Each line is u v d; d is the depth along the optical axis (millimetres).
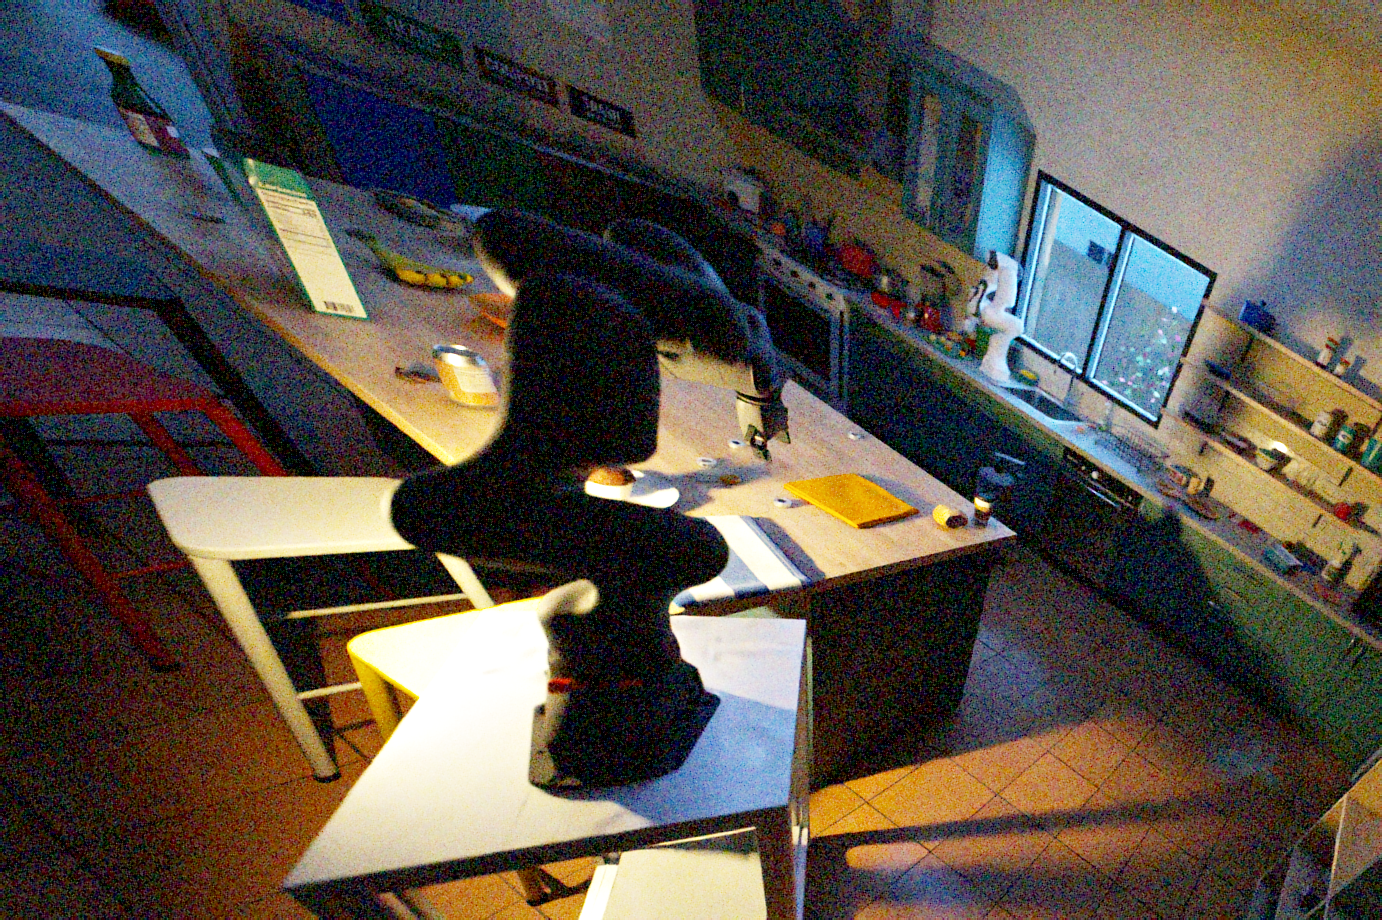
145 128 1180
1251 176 2528
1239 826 2280
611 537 557
